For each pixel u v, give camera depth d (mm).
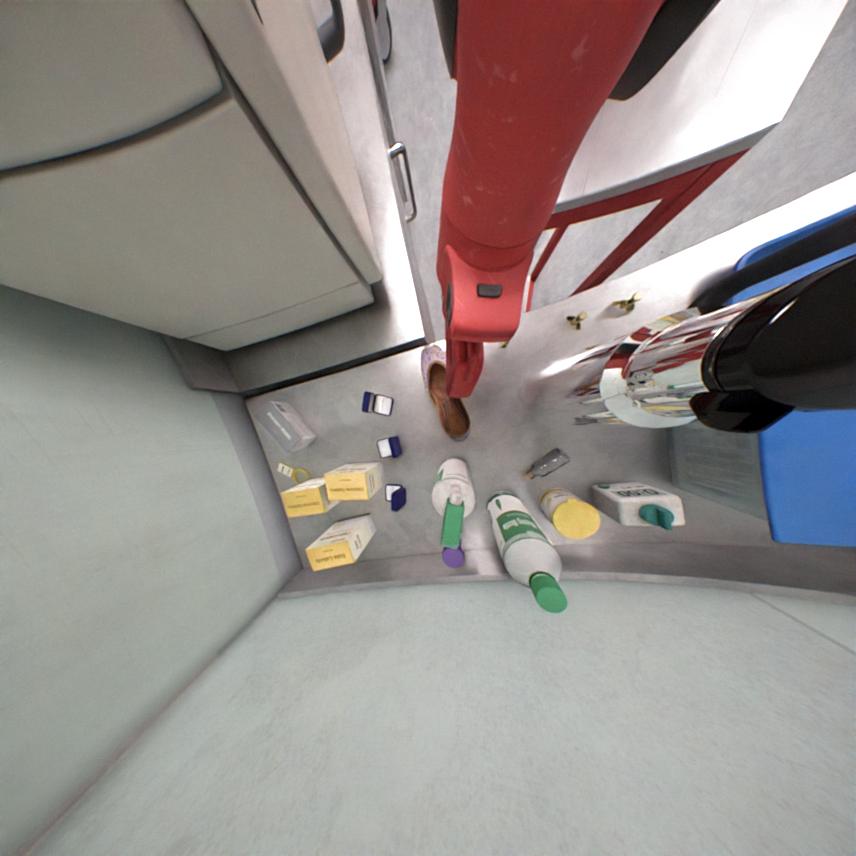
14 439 331
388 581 484
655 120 333
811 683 283
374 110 403
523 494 472
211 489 472
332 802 256
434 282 1231
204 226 265
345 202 270
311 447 547
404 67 1123
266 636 457
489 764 246
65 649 338
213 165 223
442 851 221
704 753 243
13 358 346
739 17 318
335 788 262
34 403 346
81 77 192
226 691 388
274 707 342
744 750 245
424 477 507
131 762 359
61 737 339
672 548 426
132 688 376
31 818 332
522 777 237
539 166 116
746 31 319
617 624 332
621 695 272
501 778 239
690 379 181
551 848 213
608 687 278
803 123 980
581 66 96
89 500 357
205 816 286
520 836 218
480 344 211
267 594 543
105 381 393
